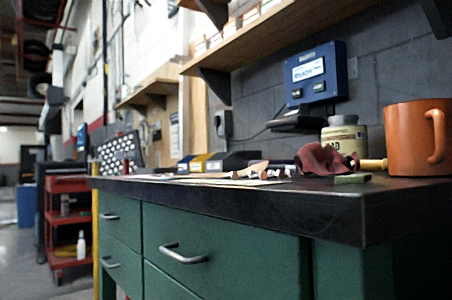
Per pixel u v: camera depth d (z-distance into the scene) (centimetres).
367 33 84.9
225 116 137.8
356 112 87.7
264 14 86.9
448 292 44.2
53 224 243.1
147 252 65.1
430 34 71.8
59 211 301.1
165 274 57.2
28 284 249.4
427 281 40.9
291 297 30.3
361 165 60.3
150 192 56.7
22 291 235.5
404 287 37.5
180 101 166.0
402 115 37.9
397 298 36.4
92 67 407.6
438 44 70.5
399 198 24.5
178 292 52.2
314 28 93.6
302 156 46.9
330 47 88.6
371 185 28.4
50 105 330.2
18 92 1684.1
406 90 76.3
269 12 85.2
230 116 139.4
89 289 233.6
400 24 77.5
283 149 112.3
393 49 78.9
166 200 50.4
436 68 70.8
